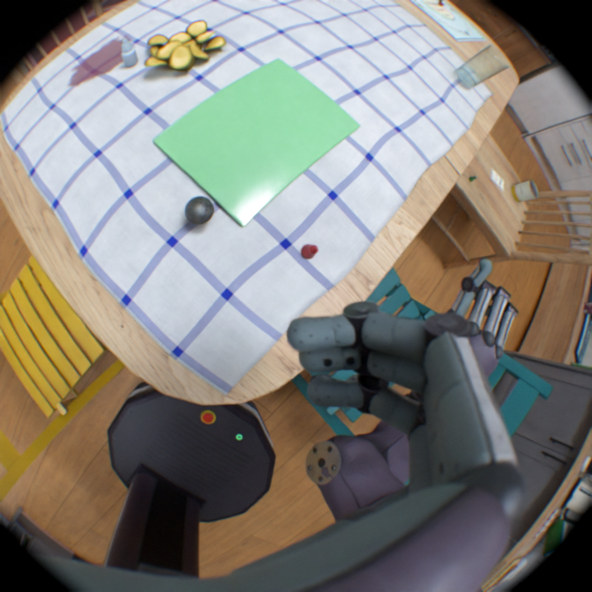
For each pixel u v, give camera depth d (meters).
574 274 1.238
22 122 0.223
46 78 0.219
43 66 0.208
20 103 0.210
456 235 1.279
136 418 0.755
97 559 0.910
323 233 0.348
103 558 0.923
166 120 0.293
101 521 0.938
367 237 0.361
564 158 1.198
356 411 0.695
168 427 0.778
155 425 0.770
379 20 0.351
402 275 1.210
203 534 1.073
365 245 0.361
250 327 0.335
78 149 0.266
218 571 1.102
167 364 0.316
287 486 1.153
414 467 0.078
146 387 0.836
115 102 0.270
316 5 0.319
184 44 0.267
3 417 0.791
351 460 0.232
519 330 1.471
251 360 0.338
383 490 0.198
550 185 1.582
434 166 0.384
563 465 0.573
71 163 0.265
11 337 0.475
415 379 0.094
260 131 0.312
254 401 1.095
